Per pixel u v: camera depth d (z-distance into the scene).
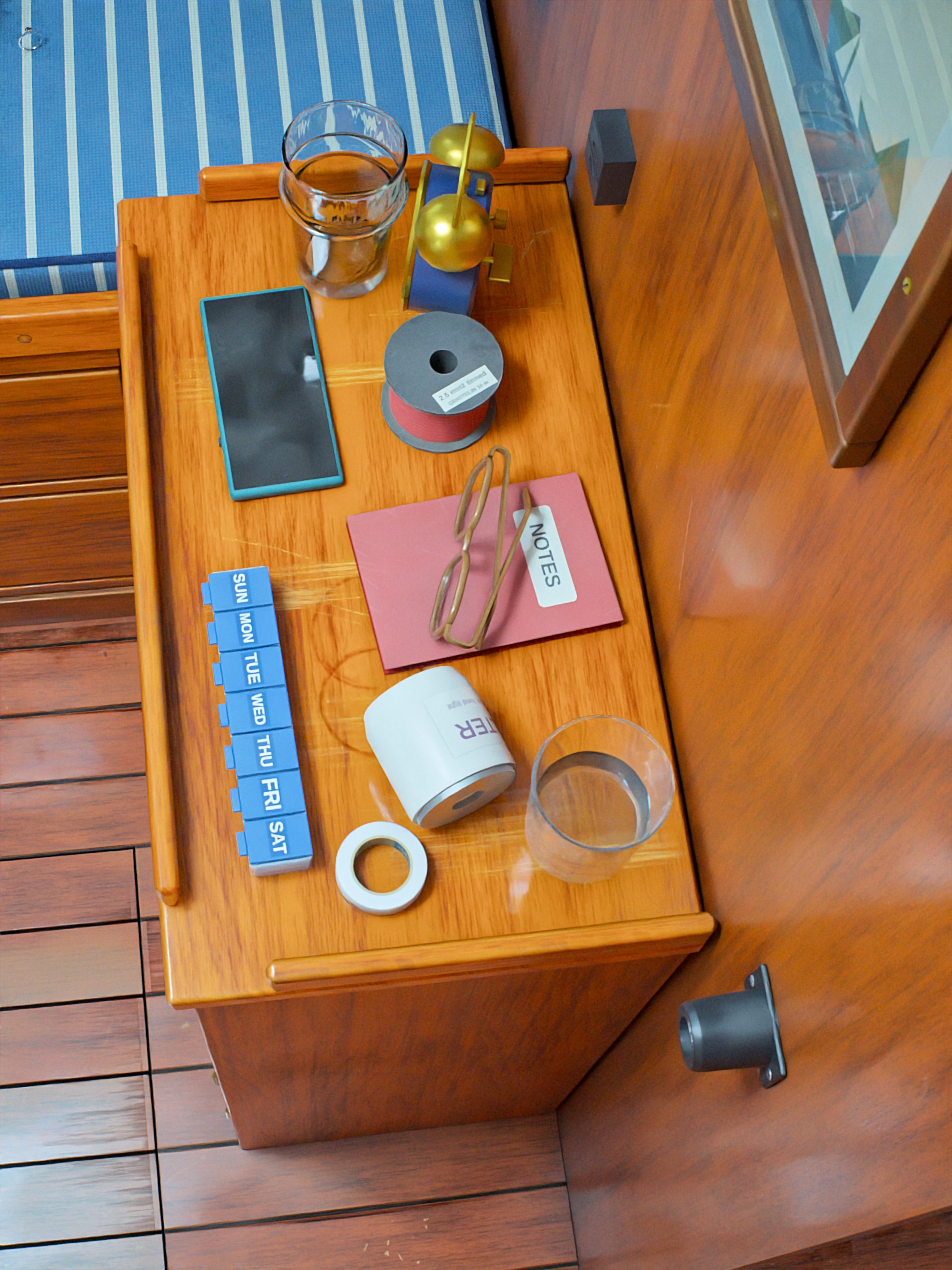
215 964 0.987
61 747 1.779
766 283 0.814
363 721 1.053
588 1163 1.520
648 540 1.097
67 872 1.729
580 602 1.086
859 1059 0.776
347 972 0.965
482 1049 1.280
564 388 1.157
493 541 1.097
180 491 1.103
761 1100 0.944
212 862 1.011
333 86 1.401
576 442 1.142
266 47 1.410
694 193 0.920
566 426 1.146
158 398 1.128
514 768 1.009
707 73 0.874
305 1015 1.080
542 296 1.185
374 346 1.157
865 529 0.715
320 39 1.420
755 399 0.848
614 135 1.043
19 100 1.365
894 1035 0.729
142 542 1.054
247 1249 1.602
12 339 1.354
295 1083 1.314
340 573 1.090
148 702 1.015
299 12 1.428
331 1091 1.372
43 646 1.822
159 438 1.116
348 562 1.094
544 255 1.198
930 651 0.657
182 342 1.146
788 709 0.840
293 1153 1.641
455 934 1.007
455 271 1.061
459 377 1.095
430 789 0.975
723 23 0.782
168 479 1.105
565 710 1.067
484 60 1.436
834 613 0.762
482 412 1.125
